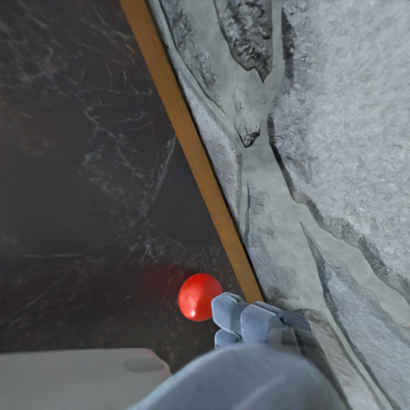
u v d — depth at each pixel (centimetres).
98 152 11.6
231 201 19.1
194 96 16.7
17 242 9.0
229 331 9.8
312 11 9.7
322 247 14.6
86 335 10.4
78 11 11.8
